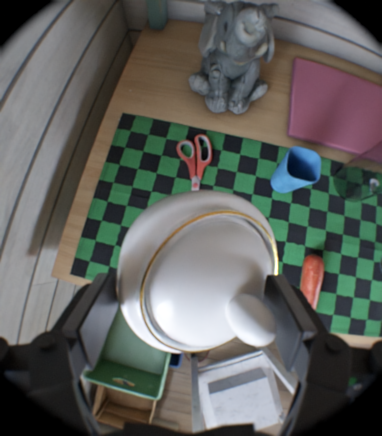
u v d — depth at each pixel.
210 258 0.096
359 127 0.490
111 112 0.501
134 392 0.710
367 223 0.452
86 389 0.957
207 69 0.464
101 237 0.439
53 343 0.061
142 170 0.470
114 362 0.873
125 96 0.511
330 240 0.443
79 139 0.555
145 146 0.482
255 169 0.474
